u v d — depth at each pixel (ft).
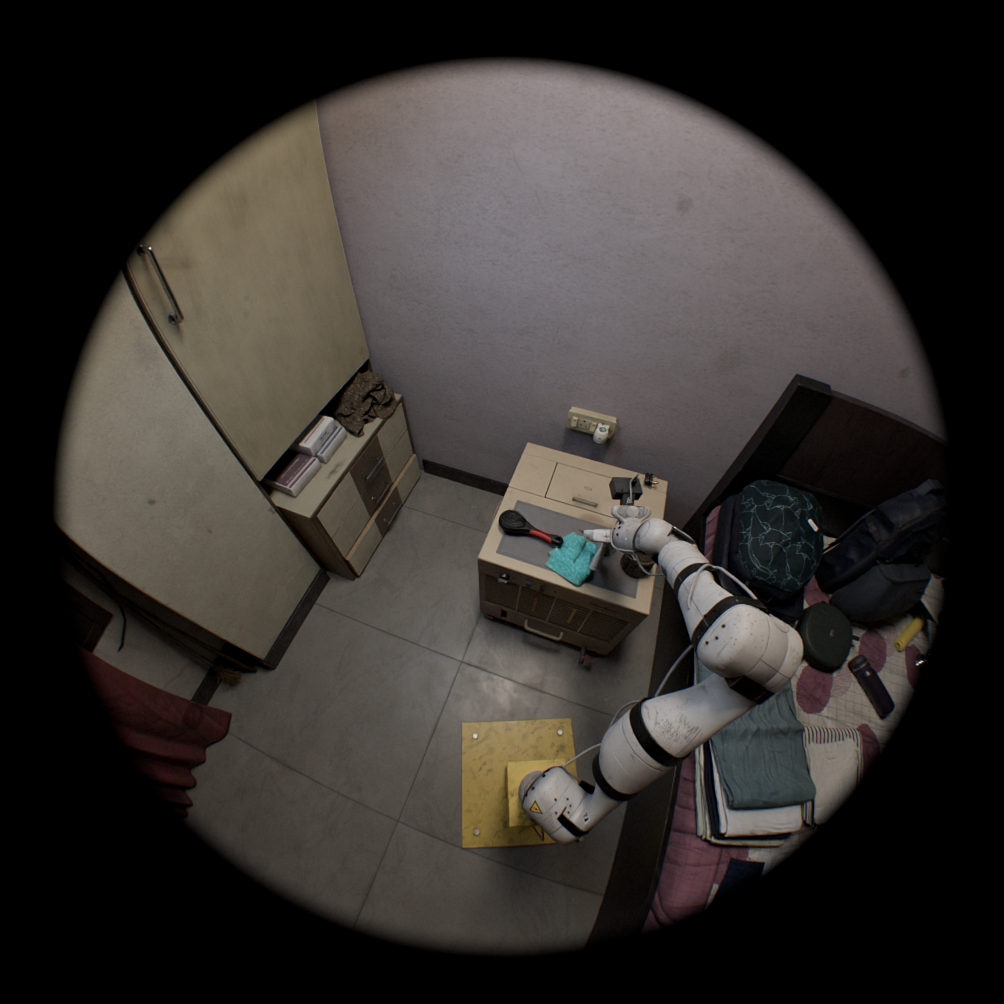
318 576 5.378
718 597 1.479
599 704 4.872
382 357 5.114
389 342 4.870
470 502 6.569
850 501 3.973
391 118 2.815
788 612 3.628
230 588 3.853
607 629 4.308
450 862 3.849
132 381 2.335
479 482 6.574
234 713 4.581
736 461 4.360
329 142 3.088
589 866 3.854
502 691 4.931
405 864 3.810
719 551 4.069
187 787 3.997
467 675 5.027
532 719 4.753
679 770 3.384
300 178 3.033
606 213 2.990
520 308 3.944
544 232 3.275
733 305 3.202
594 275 3.436
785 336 3.226
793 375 3.468
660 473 5.093
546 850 3.949
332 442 4.678
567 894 3.684
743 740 2.973
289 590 4.873
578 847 3.968
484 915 3.540
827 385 3.324
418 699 4.836
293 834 3.880
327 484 4.530
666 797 3.319
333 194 3.517
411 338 4.709
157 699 3.318
